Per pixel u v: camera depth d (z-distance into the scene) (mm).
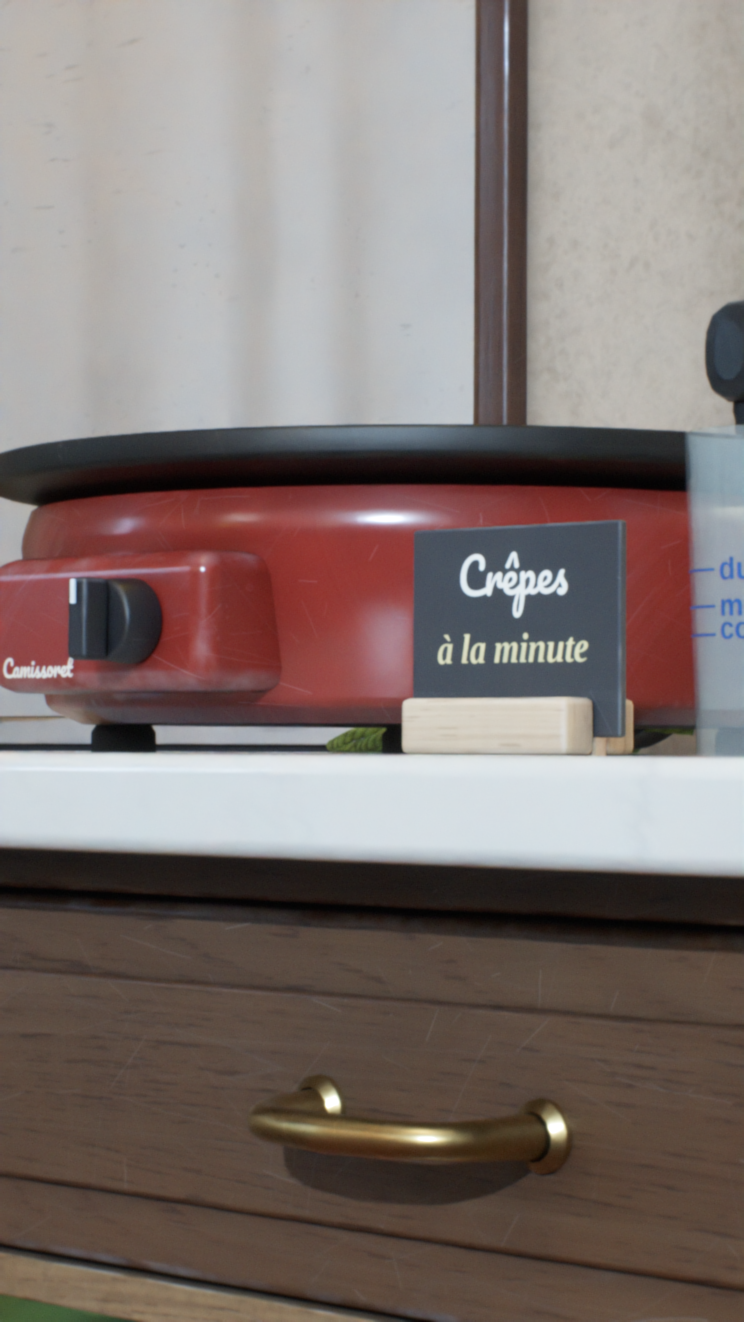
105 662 1087
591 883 909
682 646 1092
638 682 1085
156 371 3205
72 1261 1075
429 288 2949
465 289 2930
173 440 1077
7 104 3397
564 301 1627
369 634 1070
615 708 905
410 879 960
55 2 3349
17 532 3370
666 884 890
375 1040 963
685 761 817
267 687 1079
